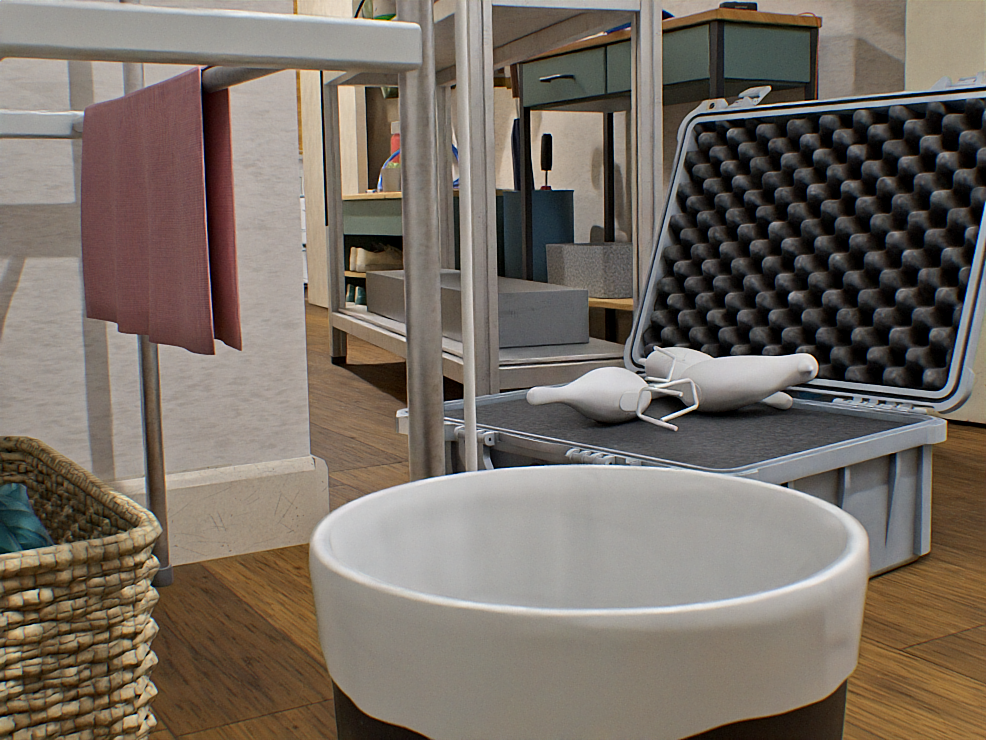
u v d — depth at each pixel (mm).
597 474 574
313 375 2971
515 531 571
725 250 1645
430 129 698
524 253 3169
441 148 3199
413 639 389
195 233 862
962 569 1313
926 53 2126
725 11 2453
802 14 2670
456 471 1396
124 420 1361
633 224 2080
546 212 3306
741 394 1386
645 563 567
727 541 545
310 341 3748
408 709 398
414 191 699
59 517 1007
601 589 572
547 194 3301
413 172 698
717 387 1393
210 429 1413
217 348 1409
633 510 570
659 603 565
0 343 1287
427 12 691
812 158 1614
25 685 742
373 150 4669
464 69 686
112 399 1352
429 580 548
